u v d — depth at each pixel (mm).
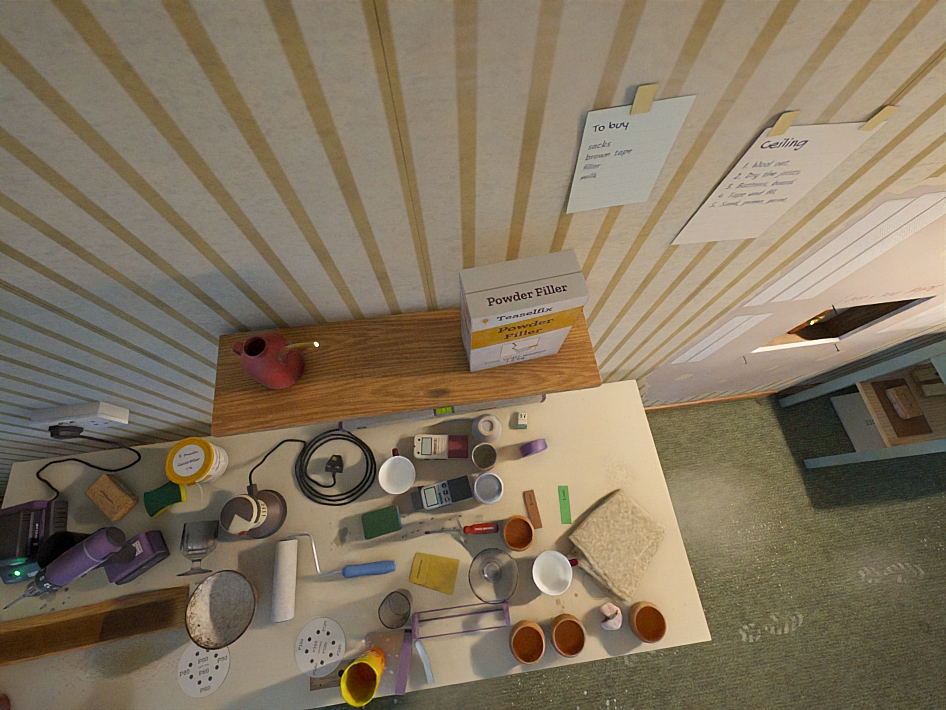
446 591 1062
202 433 1298
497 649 1019
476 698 1630
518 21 315
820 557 1816
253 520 996
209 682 991
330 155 404
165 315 632
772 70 384
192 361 798
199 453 1095
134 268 520
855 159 517
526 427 1201
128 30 286
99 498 1109
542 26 321
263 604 1052
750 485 1924
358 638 1026
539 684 1647
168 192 419
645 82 378
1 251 462
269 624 1036
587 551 1065
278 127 369
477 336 542
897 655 1687
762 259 731
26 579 1053
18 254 470
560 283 508
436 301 709
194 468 1081
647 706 1623
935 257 825
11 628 1018
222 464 1149
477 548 1100
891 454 1558
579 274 513
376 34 310
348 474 1167
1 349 658
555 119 401
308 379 666
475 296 500
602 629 1035
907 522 1869
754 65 377
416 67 337
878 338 1361
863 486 1925
